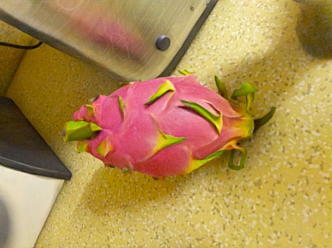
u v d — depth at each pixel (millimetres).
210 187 216
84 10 183
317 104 182
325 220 162
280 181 185
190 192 225
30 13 171
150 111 170
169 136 165
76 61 383
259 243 183
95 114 174
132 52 224
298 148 183
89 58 222
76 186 316
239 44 232
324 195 166
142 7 205
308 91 188
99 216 281
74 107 357
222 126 179
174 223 227
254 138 204
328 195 165
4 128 343
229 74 230
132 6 200
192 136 171
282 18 213
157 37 228
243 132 186
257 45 221
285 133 191
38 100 425
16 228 306
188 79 193
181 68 264
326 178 168
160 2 212
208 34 254
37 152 328
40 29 186
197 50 257
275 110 180
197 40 260
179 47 248
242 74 223
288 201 179
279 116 197
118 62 228
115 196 275
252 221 190
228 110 185
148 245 237
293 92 194
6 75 504
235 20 240
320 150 174
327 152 171
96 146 177
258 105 208
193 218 218
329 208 162
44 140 380
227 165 212
